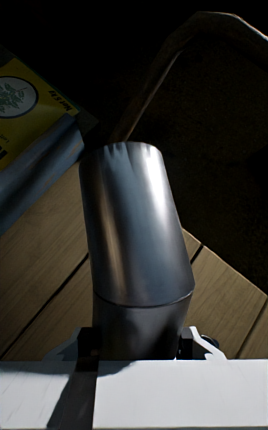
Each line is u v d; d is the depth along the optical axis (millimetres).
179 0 1483
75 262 278
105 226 137
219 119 1290
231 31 236
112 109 1213
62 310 263
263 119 1330
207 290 291
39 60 1198
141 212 136
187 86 1318
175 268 132
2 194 221
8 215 255
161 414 92
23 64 593
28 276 268
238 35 235
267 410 95
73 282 272
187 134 1236
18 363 121
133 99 286
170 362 122
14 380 109
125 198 138
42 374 113
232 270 301
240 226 1141
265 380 110
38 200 291
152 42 1364
